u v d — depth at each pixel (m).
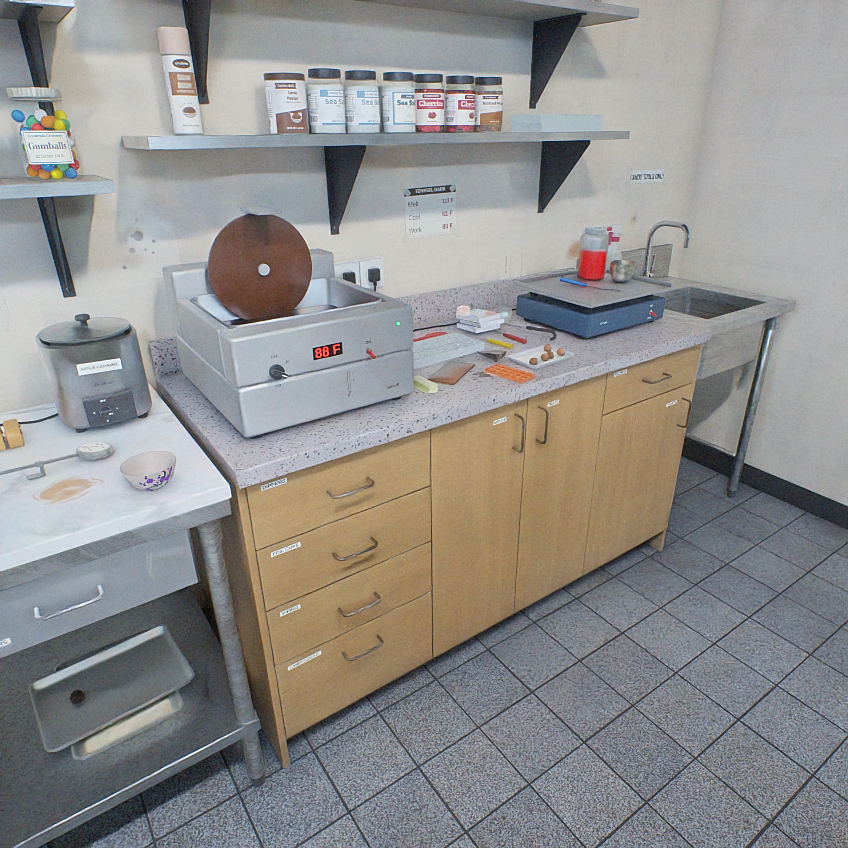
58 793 1.310
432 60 1.814
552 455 1.805
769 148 2.430
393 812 1.509
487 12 1.807
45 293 1.458
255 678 1.615
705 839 1.447
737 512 2.674
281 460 1.248
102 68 1.371
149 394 1.458
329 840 1.451
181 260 1.607
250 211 1.436
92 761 1.376
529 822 1.485
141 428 1.401
